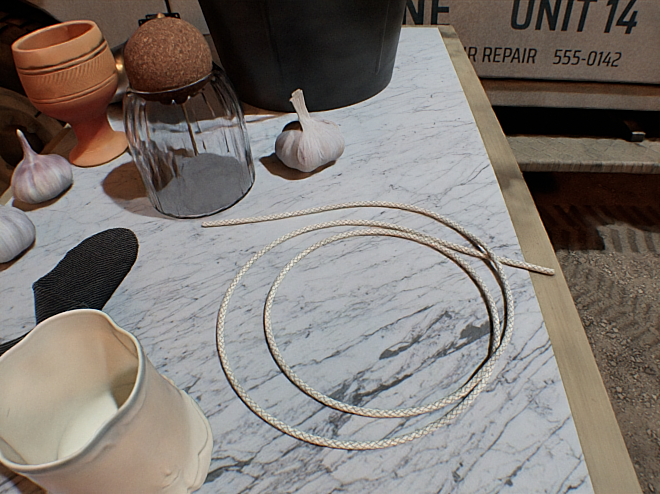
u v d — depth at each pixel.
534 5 0.918
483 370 0.256
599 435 0.230
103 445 0.152
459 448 0.231
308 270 0.330
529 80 1.058
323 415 0.249
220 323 0.293
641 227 1.480
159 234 0.366
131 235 0.363
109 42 1.020
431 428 0.236
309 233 0.359
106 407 0.237
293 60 0.450
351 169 0.419
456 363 0.269
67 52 0.365
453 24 0.962
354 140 0.455
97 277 0.329
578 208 1.567
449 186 0.394
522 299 0.301
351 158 0.432
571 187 1.657
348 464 0.228
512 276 0.316
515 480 0.216
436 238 0.342
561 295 0.302
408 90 0.533
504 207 0.371
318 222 0.368
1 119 1.247
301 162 0.394
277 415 0.250
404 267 0.328
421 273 0.323
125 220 0.382
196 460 0.205
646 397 1.037
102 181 0.428
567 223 1.513
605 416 0.237
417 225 0.360
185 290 0.321
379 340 0.284
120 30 0.999
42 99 0.382
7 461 0.141
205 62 0.322
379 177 0.408
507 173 0.407
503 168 0.413
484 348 0.275
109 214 0.389
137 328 0.297
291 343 0.285
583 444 0.227
